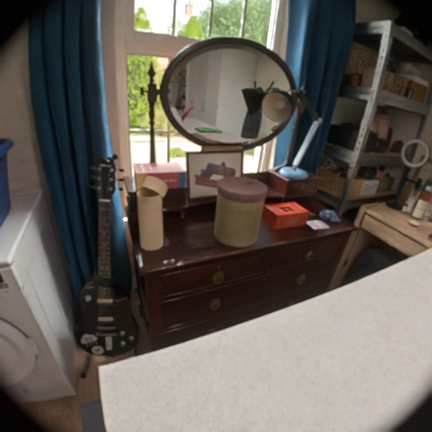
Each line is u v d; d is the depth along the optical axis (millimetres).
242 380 352
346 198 1473
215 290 944
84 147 996
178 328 963
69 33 767
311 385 349
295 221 1081
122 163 1321
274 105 1081
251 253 917
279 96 1049
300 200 1386
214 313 1012
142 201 756
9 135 937
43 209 1040
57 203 1034
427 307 508
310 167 1519
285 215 1037
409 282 588
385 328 453
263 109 1062
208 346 400
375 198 1623
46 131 904
